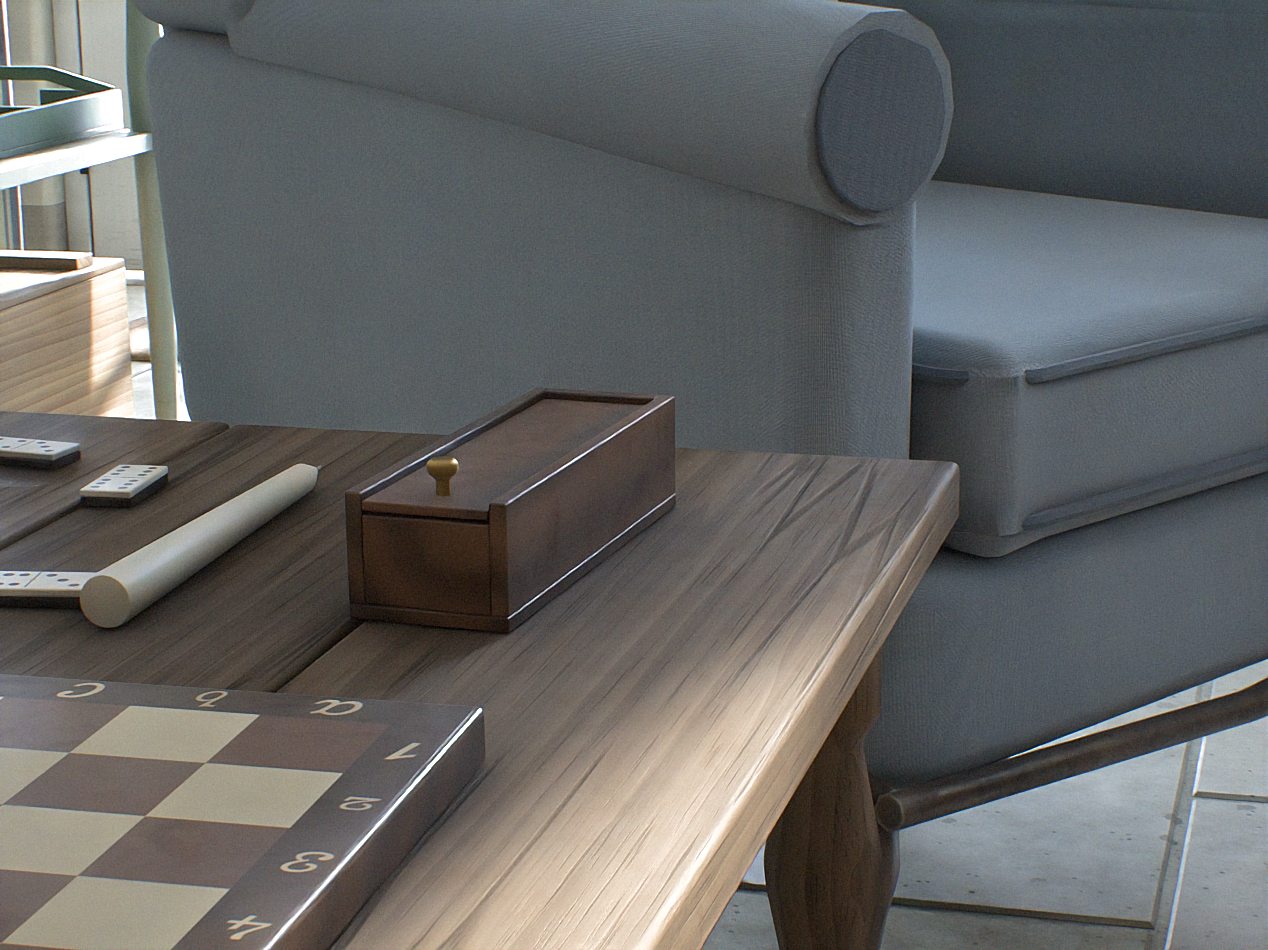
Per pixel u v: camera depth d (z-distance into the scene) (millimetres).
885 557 1058
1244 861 1868
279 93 1663
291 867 695
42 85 4300
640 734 855
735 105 1325
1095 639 1522
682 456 1233
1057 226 1816
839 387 1362
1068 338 1454
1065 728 1521
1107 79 1963
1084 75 1978
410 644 953
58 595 998
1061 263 1662
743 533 1097
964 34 2058
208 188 1743
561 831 773
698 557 1062
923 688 1433
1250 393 1562
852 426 1371
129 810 737
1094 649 1523
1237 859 1872
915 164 1344
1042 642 1487
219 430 1304
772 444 1382
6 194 4246
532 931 702
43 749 787
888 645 1421
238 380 1757
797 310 1353
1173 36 1912
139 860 701
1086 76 1977
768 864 1217
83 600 973
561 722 867
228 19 1680
